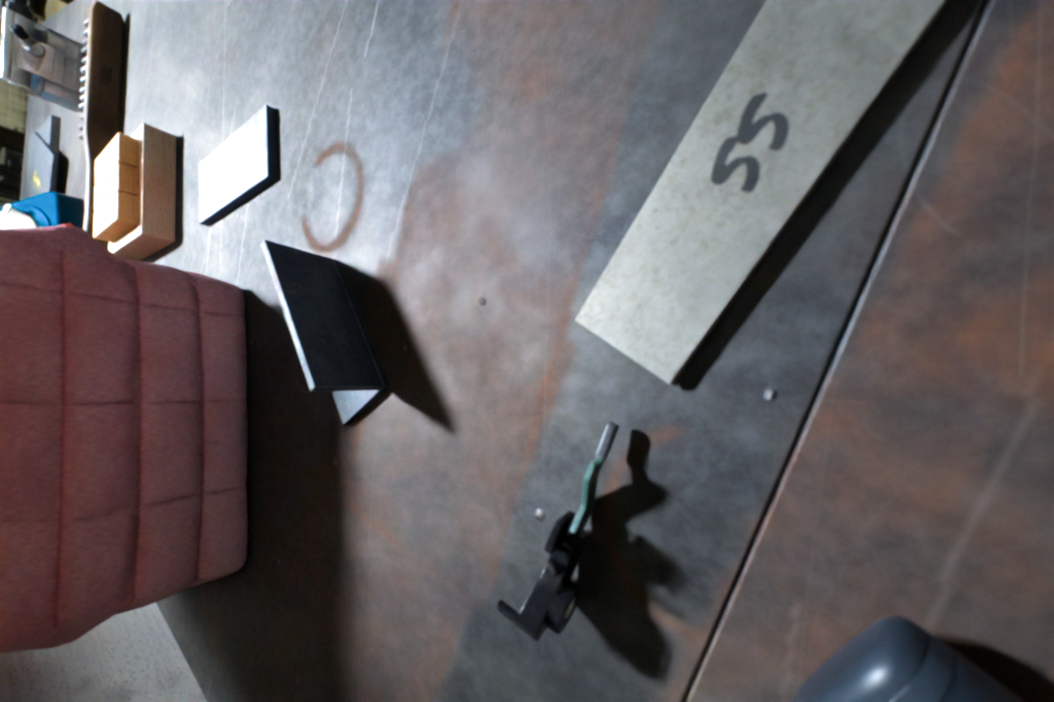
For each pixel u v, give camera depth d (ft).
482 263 0.572
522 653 0.523
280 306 0.869
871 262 0.344
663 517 0.431
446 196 0.612
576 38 0.499
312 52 0.822
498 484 0.549
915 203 0.329
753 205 0.377
